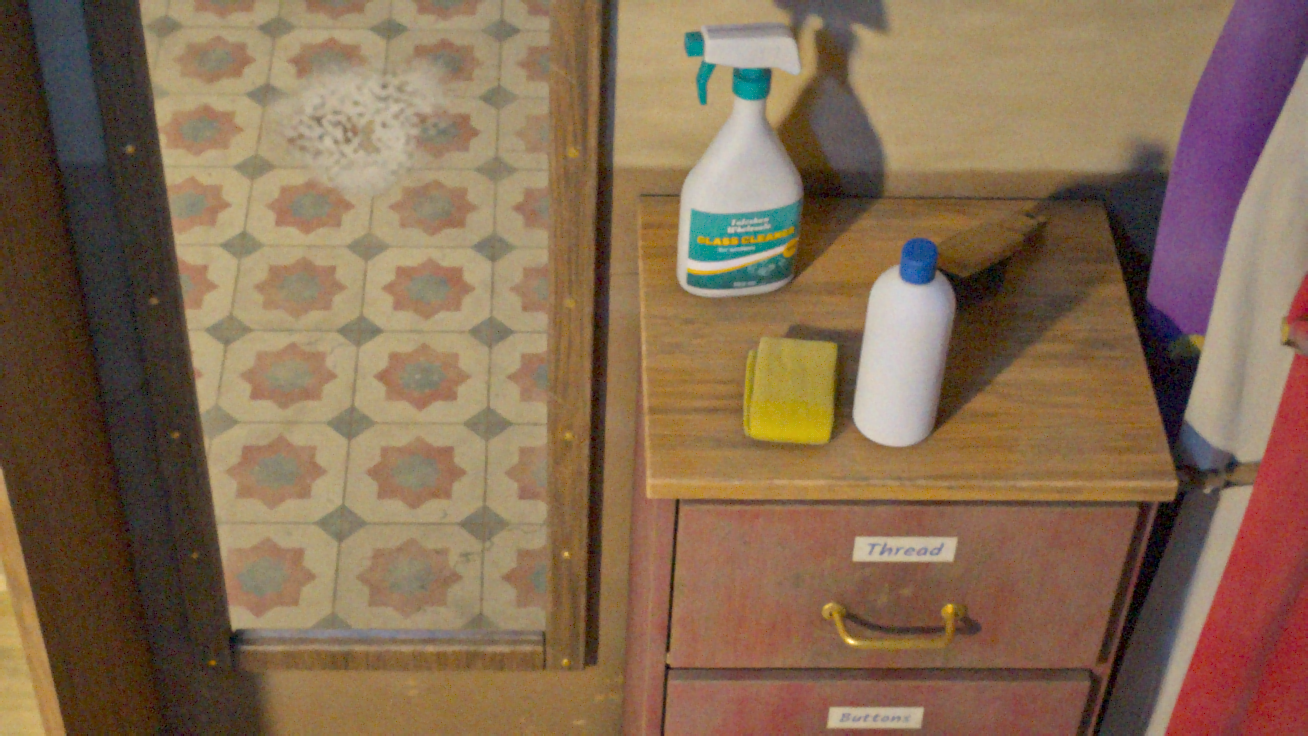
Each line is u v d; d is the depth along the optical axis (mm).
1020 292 1993
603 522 2397
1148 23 1958
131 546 2408
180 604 2477
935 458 1841
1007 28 1959
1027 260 2025
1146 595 2281
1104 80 2000
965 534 1860
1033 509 1841
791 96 2005
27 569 1924
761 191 1898
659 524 1867
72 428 2101
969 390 1901
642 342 1934
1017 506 1841
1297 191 1699
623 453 2323
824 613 1924
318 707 2611
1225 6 1947
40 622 1974
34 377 1945
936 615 1933
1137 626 2125
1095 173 2075
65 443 2071
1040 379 1913
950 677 2004
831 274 2003
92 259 2122
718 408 1876
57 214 2032
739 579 1894
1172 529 2209
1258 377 1842
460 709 2620
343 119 1994
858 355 1928
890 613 1930
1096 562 1889
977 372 1917
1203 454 1912
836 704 2018
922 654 1970
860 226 2053
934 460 1840
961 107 2018
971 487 1826
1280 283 1760
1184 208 1922
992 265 1920
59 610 2051
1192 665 1943
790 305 1972
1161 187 2089
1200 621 2090
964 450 1849
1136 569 1921
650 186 2074
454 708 2618
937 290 1753
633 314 2187
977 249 1877
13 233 1866
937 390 1821
